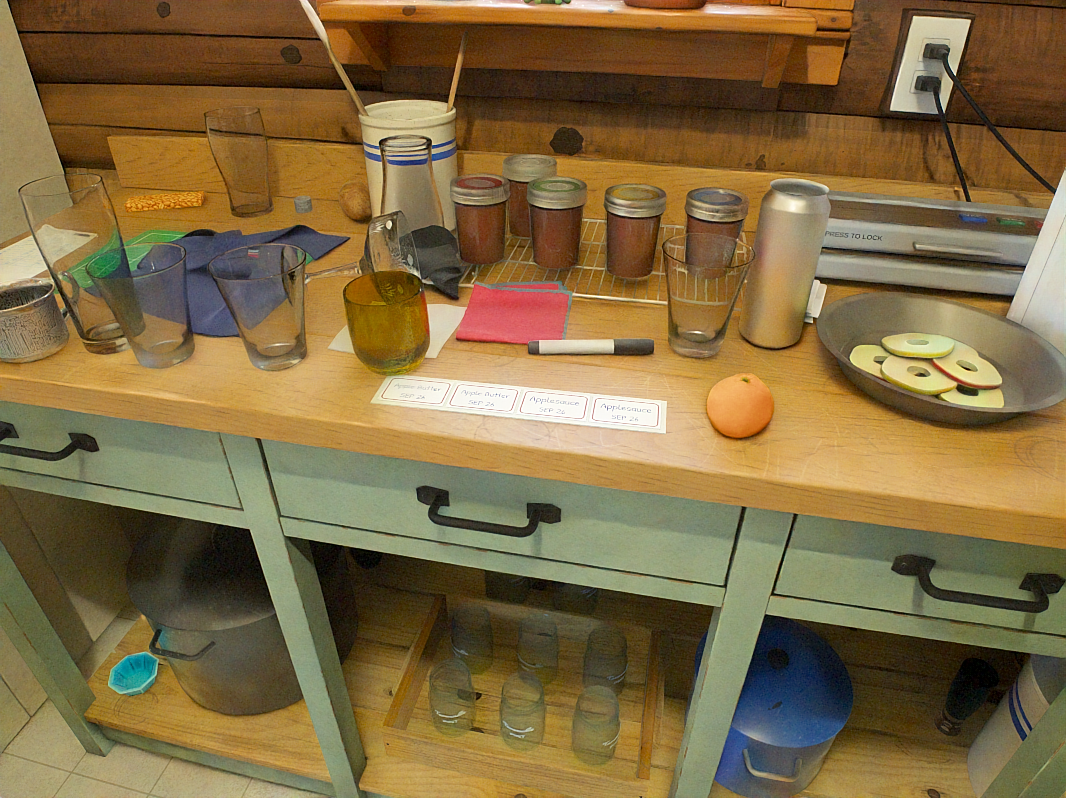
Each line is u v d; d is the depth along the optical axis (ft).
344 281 2.900
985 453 1.961
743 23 2.629
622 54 3.146
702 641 3.745
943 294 2.845
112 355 2.389
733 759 3.476
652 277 2.951
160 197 3.689
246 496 2.499
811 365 2.360
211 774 4.098
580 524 2.244
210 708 3.945
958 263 2.751
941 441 2.008
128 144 3.830
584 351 2.381
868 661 4.297
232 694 3.821
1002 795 2.676
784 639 3.678
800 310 2.353
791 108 3.253
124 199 3.816
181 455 2.461
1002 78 2.934
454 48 3.278
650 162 3.361
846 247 2.781
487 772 3.637
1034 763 2.498
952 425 2.074
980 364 2.276
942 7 2.891
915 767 3.727
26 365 2.332
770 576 2.192
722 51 3.055
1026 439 2.017
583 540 2.281
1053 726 2.419
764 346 2.449
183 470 2.504
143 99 3.838
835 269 2.828
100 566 4.839
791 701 3.375
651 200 2.595
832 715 3.356
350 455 2.285
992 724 3.537
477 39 3.235
